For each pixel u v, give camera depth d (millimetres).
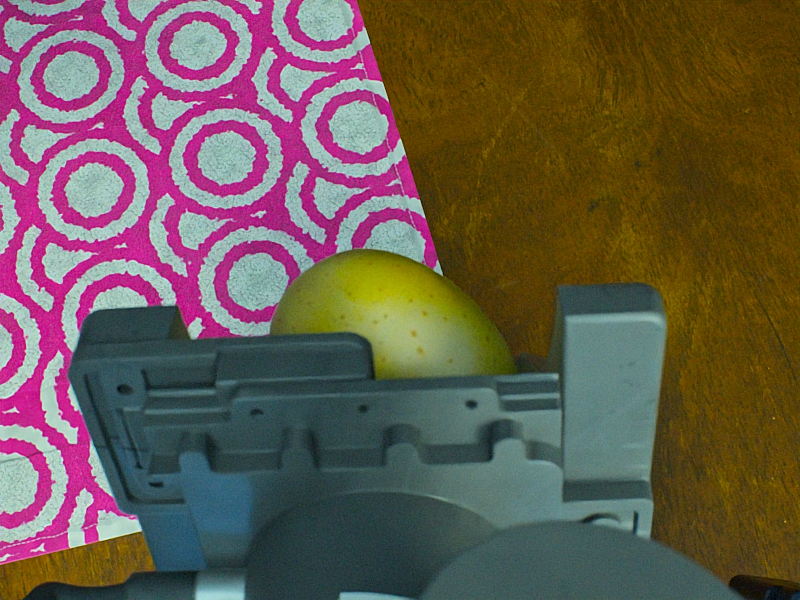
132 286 706
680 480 687
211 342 239
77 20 760
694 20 783
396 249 719
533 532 154
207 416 235
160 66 751
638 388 252
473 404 230
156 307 250
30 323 696
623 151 750
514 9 779
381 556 226
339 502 237
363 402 229
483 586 146
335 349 238
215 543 251
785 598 495
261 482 237
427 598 142
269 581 234
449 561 147
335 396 227
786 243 736
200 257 713
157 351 239
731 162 751
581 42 773
